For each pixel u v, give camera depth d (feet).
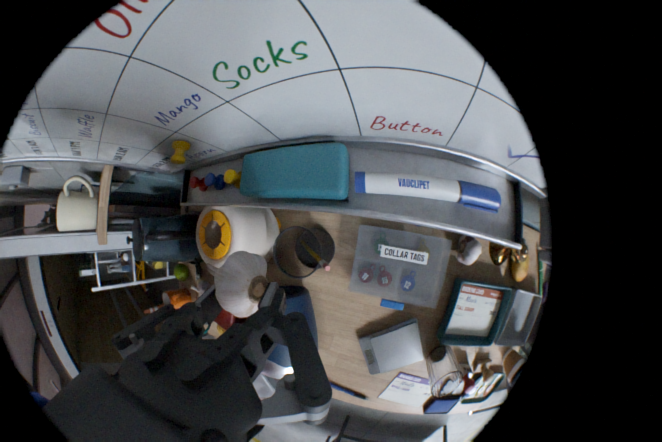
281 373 0.820
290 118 0.347
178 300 1.861
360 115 0.273
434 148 0.252
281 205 0.517
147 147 0.506
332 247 1.029
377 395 0.848
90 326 5.298
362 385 0.932
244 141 0.507
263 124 0.390
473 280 0.517
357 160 0.416
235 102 0.293
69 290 5.151
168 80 0.190
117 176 1.079
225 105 0.304
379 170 0.385
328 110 0.287
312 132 0.401
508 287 0.282
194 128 0.408
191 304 0.390
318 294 1.150
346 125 0.329
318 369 0.181
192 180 0.716
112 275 11.772
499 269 0.390
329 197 0.410
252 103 0.297
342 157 0.360
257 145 0.535
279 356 0.828
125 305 8.909
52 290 2.535
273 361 0.832
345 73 0.168
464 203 0.231
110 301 8.627
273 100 0.281
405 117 0.218
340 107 0.266
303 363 0.196
